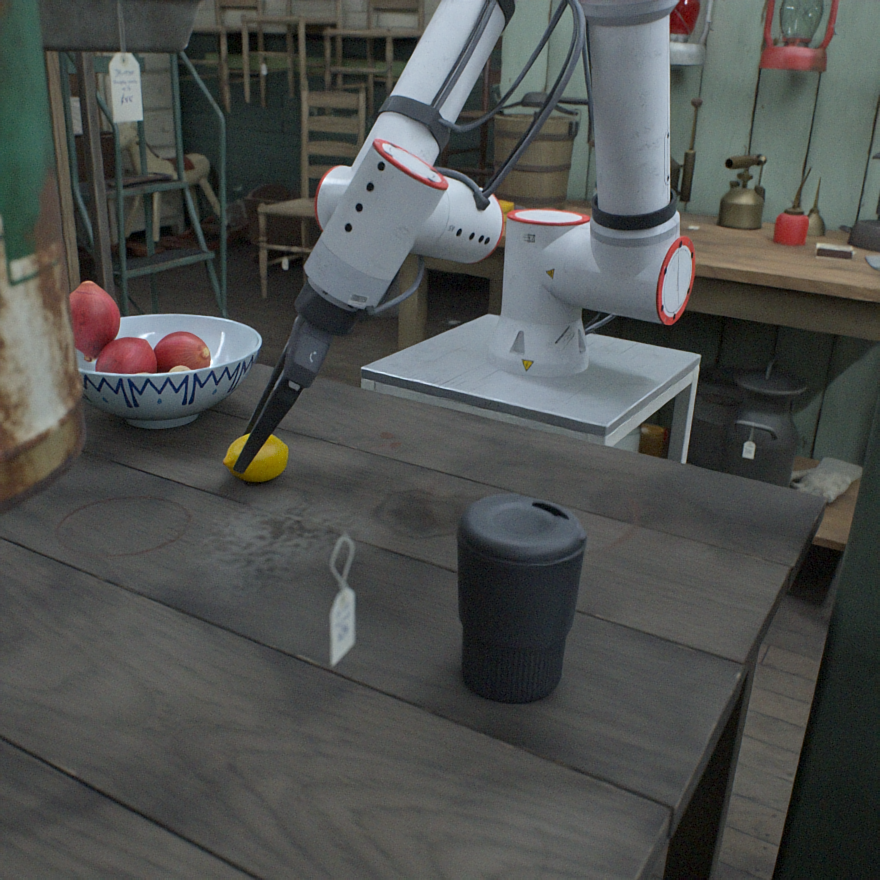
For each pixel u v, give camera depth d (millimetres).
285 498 994
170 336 1191
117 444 1109
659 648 767
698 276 2113
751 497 1031
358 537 921
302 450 1110
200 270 5336
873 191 2433
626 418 1252
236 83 5802
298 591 829
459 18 1050
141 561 866
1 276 476
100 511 953
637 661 750
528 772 632
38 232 505
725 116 2555
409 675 724
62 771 620
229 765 629
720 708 699
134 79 753
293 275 5293
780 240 2285
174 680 709
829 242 2335
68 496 982
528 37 2758
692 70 2562
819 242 2330
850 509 2341
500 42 4659
